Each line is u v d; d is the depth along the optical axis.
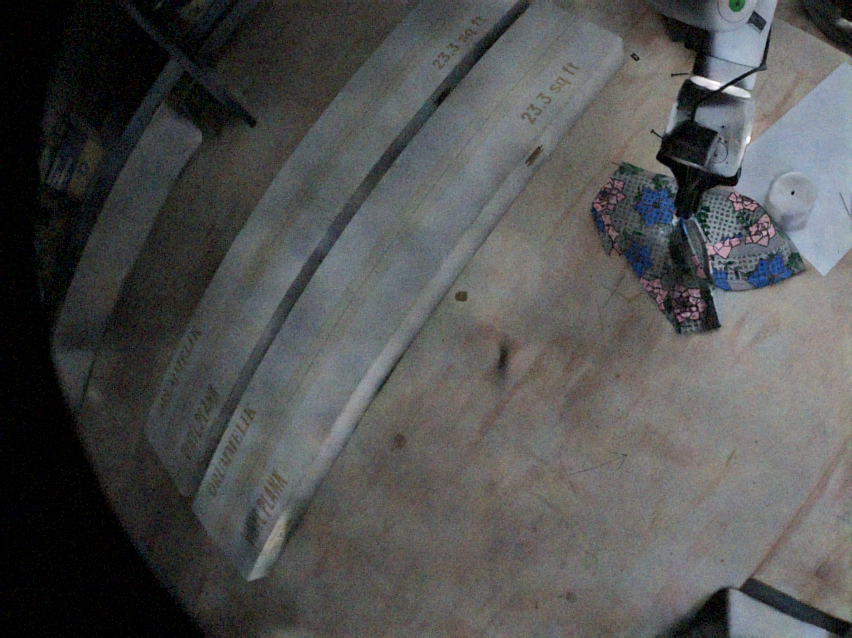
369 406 0.809
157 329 0.860
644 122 0.963
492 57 0.934
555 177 0.935
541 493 0.762
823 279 0.858
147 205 0.899
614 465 0.775
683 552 0.723
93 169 0.689
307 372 0.756
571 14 0.957
